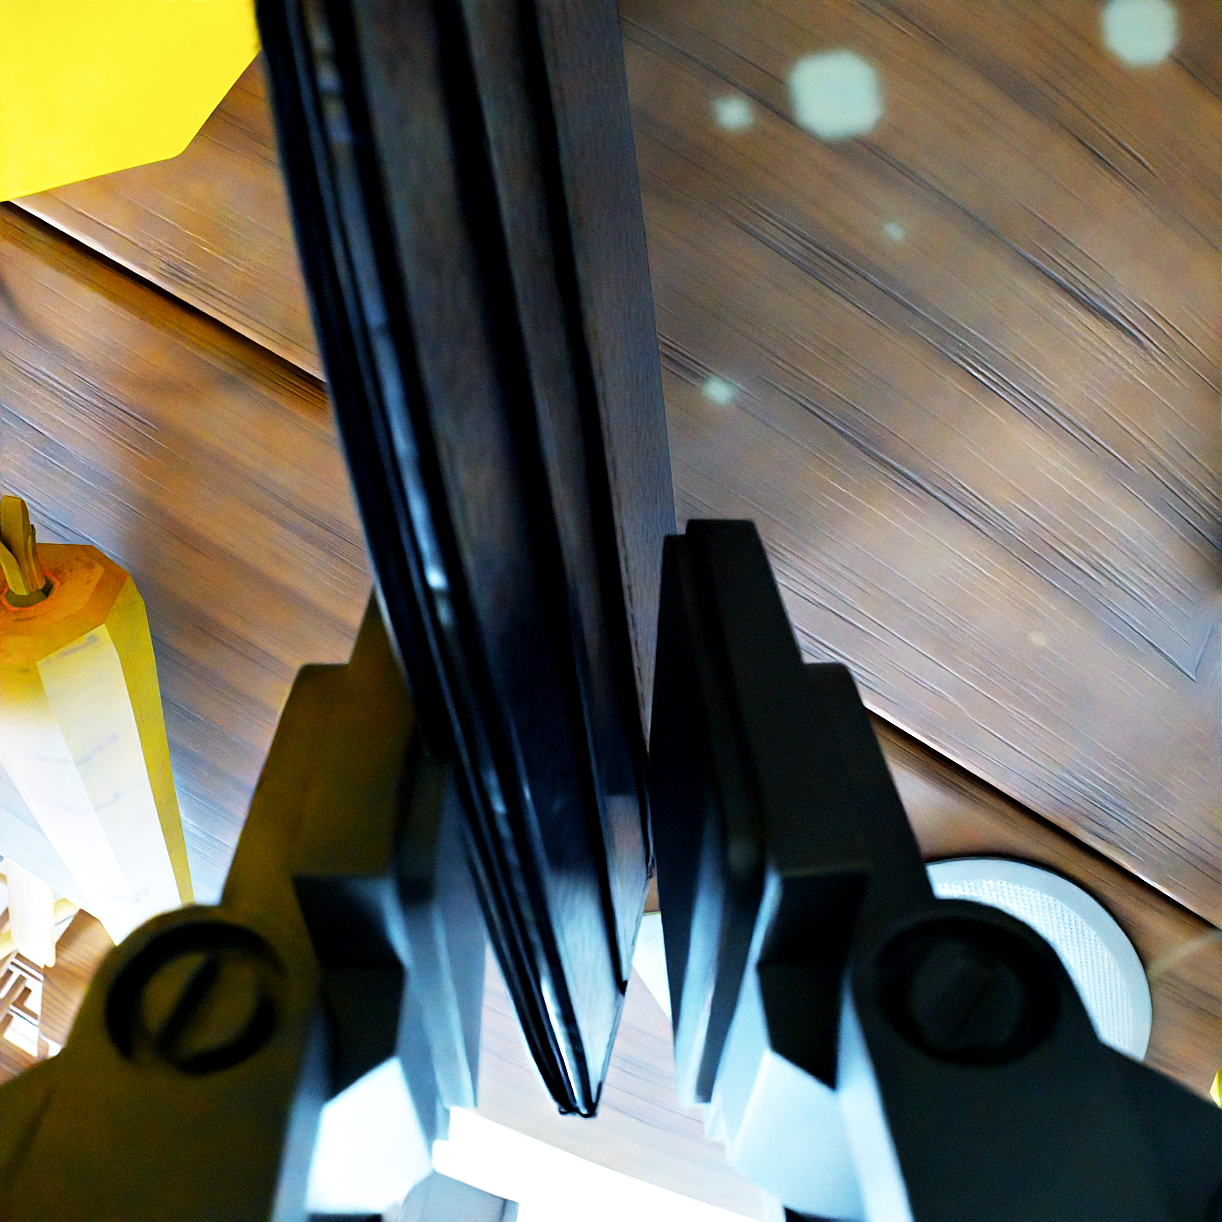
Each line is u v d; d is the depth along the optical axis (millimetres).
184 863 172
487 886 61
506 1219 2291
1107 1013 157
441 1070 57
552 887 60
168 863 160
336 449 123
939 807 139
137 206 108
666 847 75
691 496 118
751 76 89
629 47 90
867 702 131
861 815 59
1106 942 146
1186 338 94
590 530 73
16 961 1933
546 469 57
